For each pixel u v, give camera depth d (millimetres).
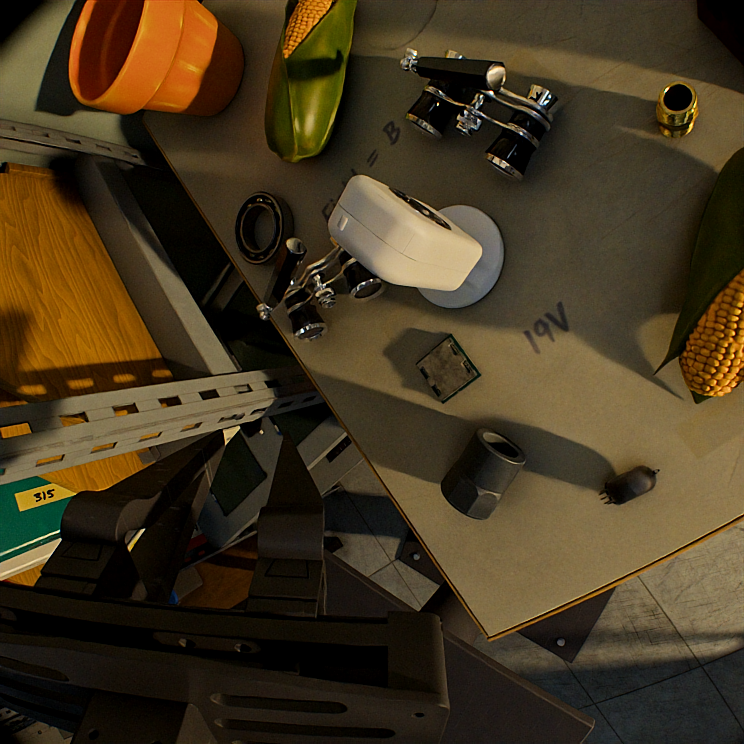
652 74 250
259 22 404
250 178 434
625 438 290
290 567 126
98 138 517
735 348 209
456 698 480
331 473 1278
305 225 405
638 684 1012
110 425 307
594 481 304
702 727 933
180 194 672
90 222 491
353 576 535
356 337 392
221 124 447
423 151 337
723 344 211
